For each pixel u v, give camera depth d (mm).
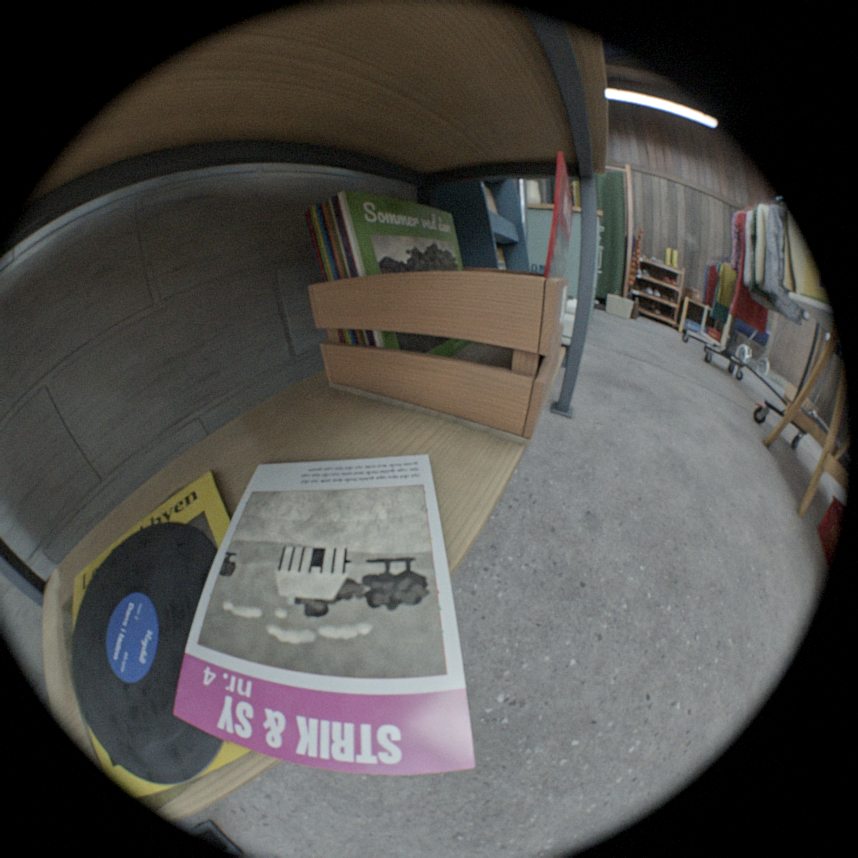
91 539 183
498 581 345
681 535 305
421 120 212
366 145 295
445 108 173
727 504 299
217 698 84
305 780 108
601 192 1504
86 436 212
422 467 273
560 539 382
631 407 681
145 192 138
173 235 229
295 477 268
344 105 152
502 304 216
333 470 276
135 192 122
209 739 57
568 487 469
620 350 1171
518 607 305
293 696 99
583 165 229
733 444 439
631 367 964
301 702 97
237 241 332
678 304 1982
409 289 264
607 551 339
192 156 127
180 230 235
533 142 237
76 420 190
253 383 491
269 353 496
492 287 212
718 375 956
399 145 308
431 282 244
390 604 158
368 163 355
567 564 342
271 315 465
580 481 476
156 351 297
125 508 241
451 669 117
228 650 117
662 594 239
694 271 1608
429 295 255
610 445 550
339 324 360
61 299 103
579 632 249
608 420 635
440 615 149
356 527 215
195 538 201
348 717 92
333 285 322
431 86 118
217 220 279
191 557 183
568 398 645
